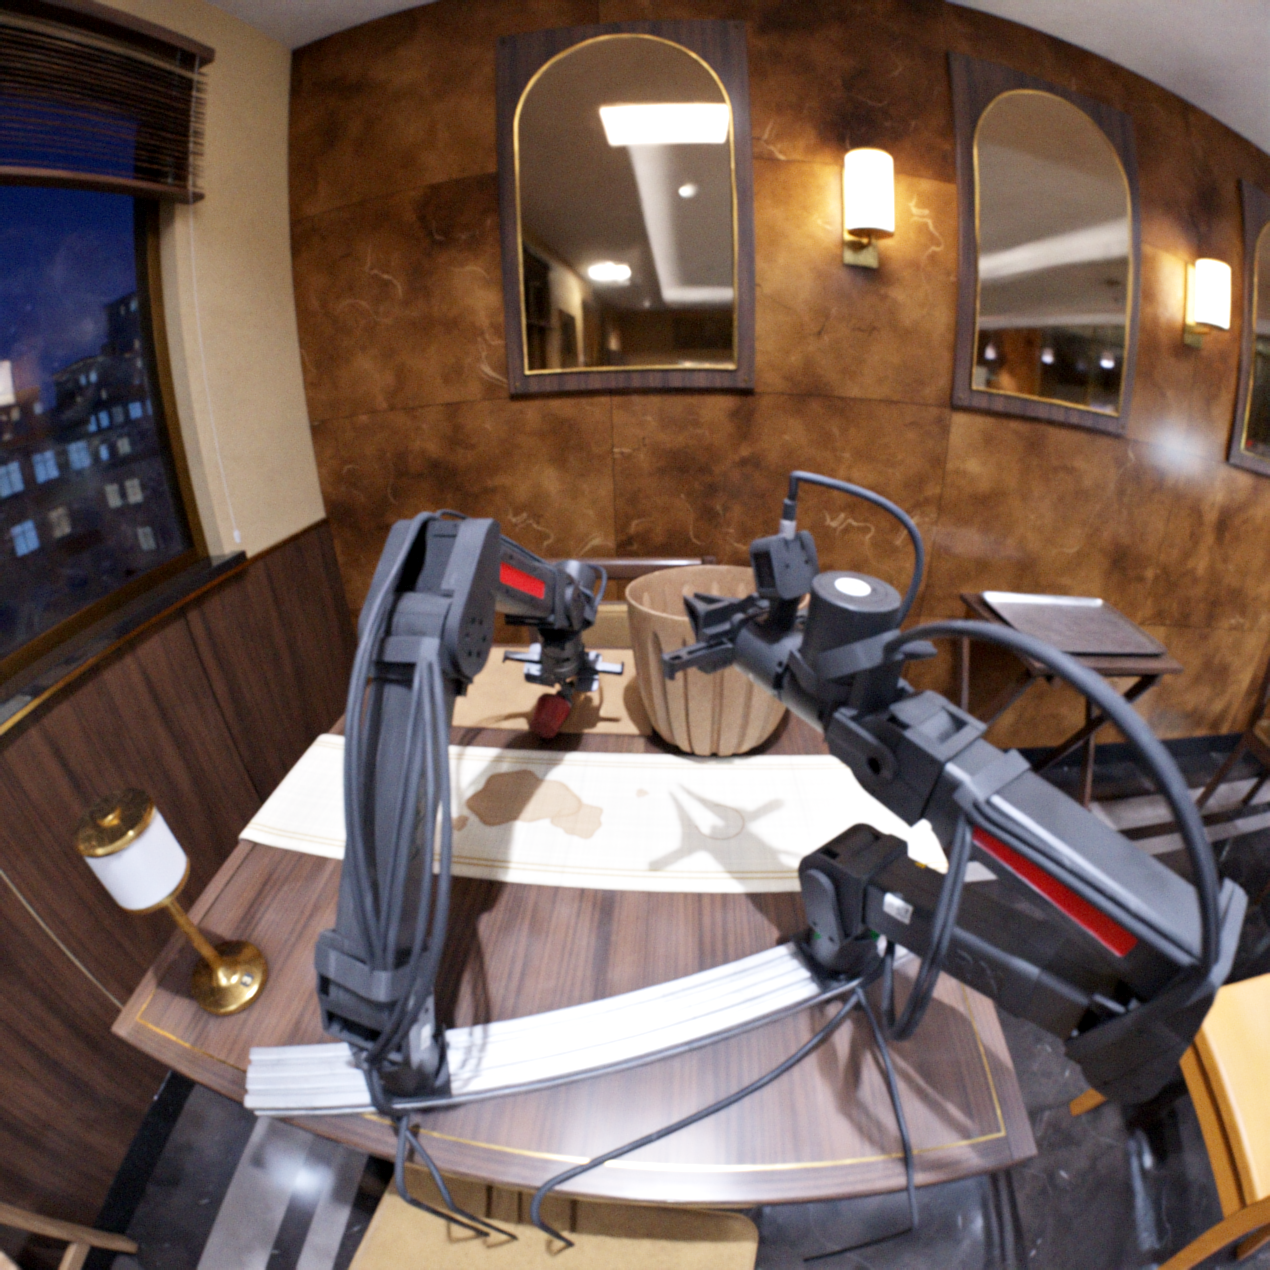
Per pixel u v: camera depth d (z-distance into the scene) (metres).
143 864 0.330
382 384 1.355
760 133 0.981
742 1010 0.419
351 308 1.256
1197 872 0.126
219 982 0.419
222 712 1.125
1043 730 1.669
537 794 0.723
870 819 0.652
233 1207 0.593
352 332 1.288
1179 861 1.223
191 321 0.904
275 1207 0.623
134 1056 0.684
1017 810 0.259
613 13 0.837
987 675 1.593
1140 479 1.231
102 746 0.773
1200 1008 0.143
